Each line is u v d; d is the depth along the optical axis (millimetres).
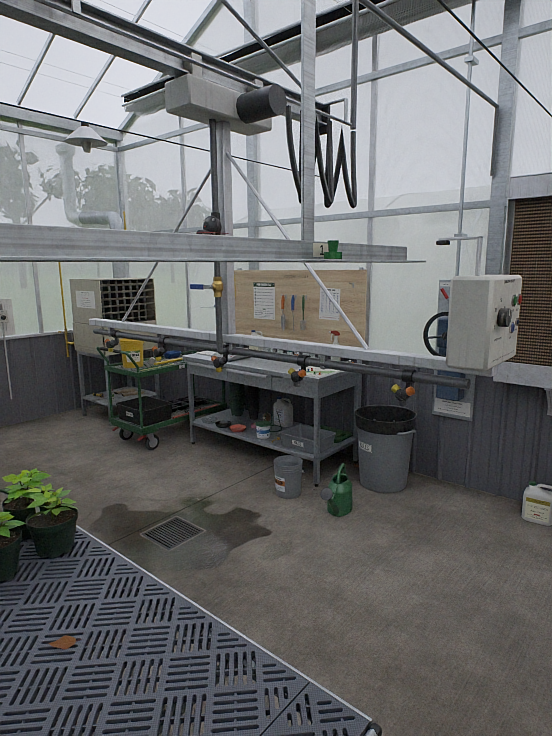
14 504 1779
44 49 4596
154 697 1105
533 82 3173
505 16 3174
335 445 4110
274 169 4637
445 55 3450
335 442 4160
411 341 4004
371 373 1386
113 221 5443
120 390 6047
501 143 3305
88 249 496
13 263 5378
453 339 1109
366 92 3923
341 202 4225
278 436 4343
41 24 1162
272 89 1498
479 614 2442
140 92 5186
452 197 3616
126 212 6275
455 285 1087
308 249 777
